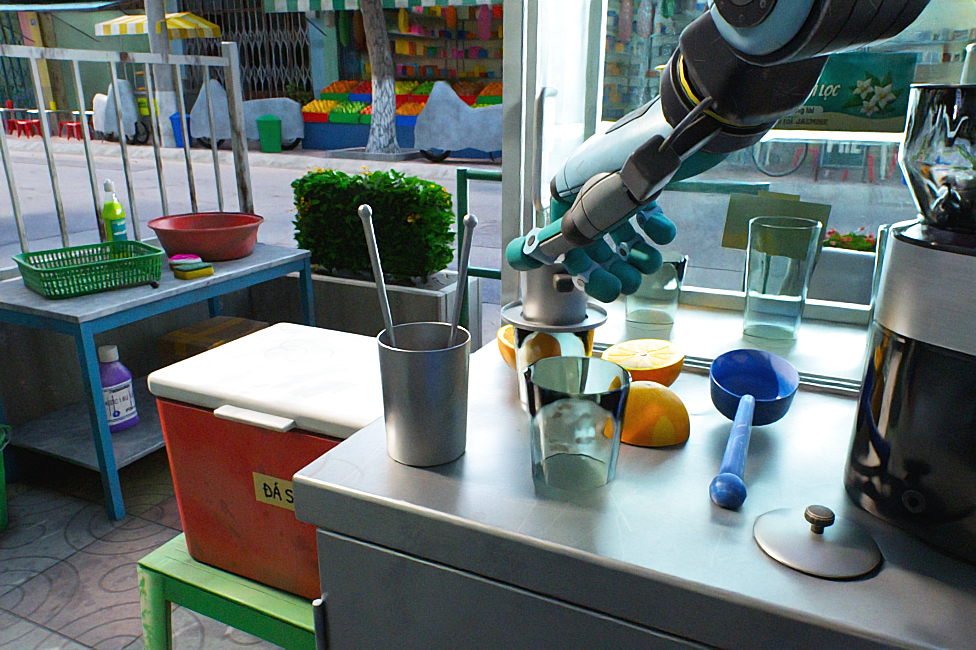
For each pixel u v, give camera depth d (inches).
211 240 91.60
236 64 113.45
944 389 17.65
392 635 22.11
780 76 13.87
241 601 41.67
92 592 67.89
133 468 90.02
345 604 22.60
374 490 20.81
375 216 107.72
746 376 26.30
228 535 42.88
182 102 106.11
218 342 95.23
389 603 21.77
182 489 43.32
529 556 18.76
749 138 15.10
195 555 44.89
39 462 91.21
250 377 41.06
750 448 23.50
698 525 19.31
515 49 29.12
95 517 79.72
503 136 30.37
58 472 88.90
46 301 76.05
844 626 15.80
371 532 20.90
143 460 91.96
